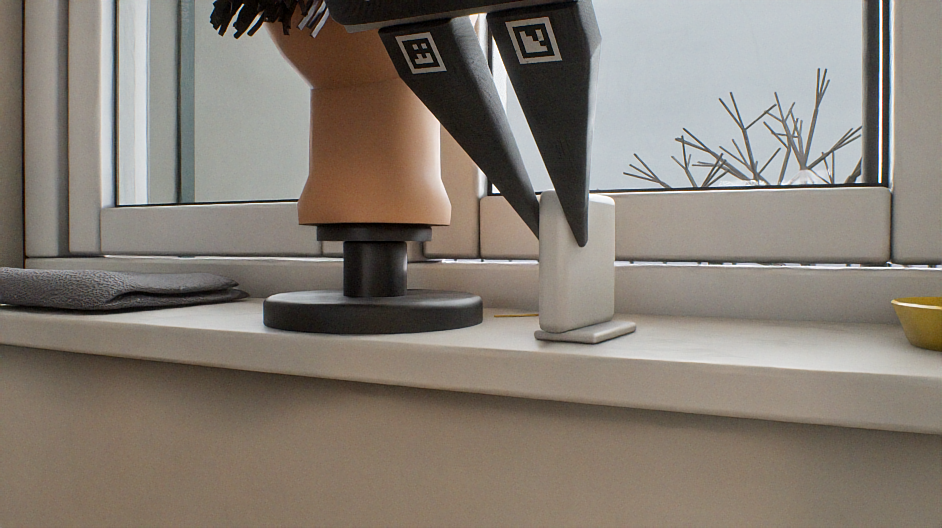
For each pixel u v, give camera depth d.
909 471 0.270
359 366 0.343
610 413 0.318
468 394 0.347
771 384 0.267
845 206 0.438
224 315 0.458
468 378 0.320
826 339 0.346
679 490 0.307
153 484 0.439
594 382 0.296
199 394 0.420
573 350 0.310
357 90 0.389
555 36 0.249
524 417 0.336
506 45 0.262
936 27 0.414
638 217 0.491
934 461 0.266
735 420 0.296
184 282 0.533
